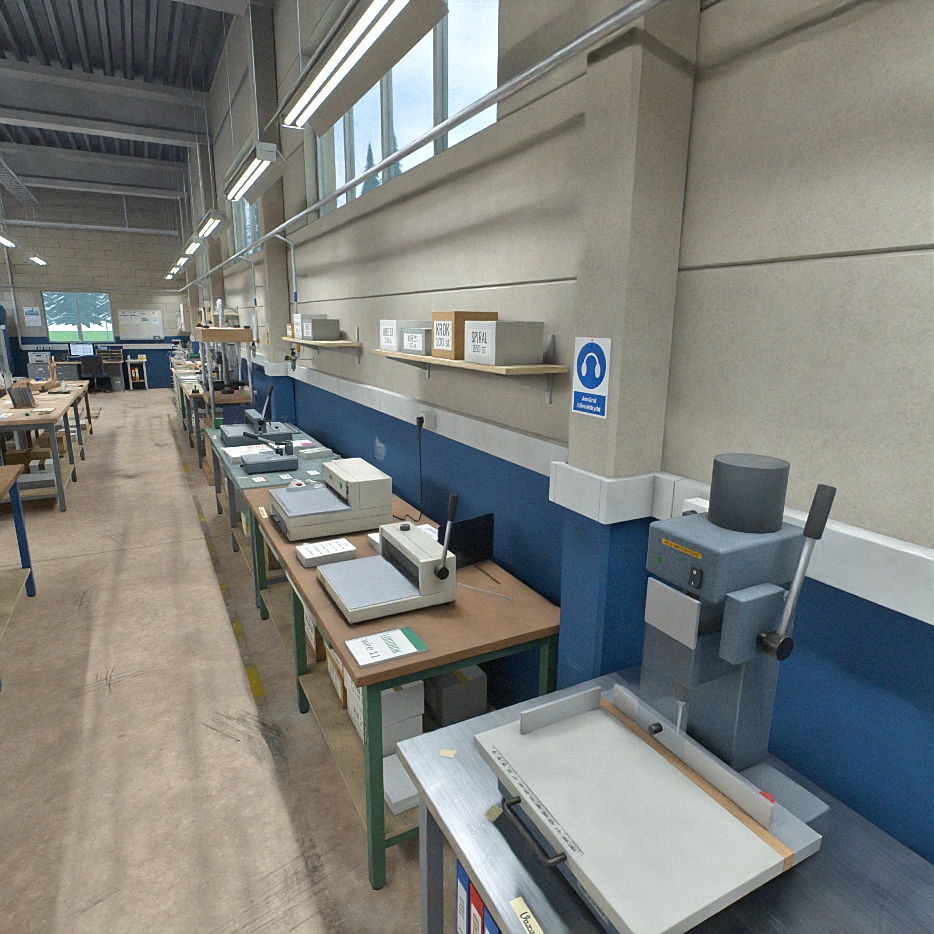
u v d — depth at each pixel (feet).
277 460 12.942
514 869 3.644
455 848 3.851
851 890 3.531
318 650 9.408
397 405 11.004
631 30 4.641
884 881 3.590
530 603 7.080
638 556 5.777
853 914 3.387
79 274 47.272
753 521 3.588
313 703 8.426
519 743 4.143
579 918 3.348
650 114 4.788
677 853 3.297
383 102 11.570
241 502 16.686
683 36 4.777
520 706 5.185
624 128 4.807
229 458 13.948
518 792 3.729
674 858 3.266
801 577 3.312
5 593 11.667
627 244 4.962
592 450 5.560
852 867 3.681
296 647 8.955
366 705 5.856
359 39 7.127
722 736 4.004
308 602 7.150
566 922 3.325
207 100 29.781
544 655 6.854
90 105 28.022
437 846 4.786
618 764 3.956
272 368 18.861
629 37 4.666
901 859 3.739
